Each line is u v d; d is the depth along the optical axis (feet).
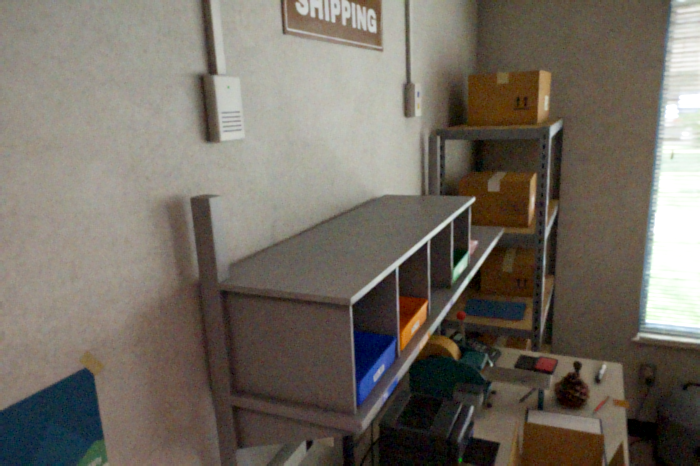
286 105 3.971
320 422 2.996
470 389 6.061
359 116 5.183
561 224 9.874
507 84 7.604
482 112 7.841
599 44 8.949
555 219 9.698
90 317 2.526
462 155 9.233
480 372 6.124
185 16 2.974
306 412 3.019
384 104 5.762
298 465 4.489
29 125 2.201
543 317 8.062
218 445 3.478
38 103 2.231
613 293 9.801
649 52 8.696
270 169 3.825
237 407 3.291
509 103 7.652
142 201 2.770
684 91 8.630
